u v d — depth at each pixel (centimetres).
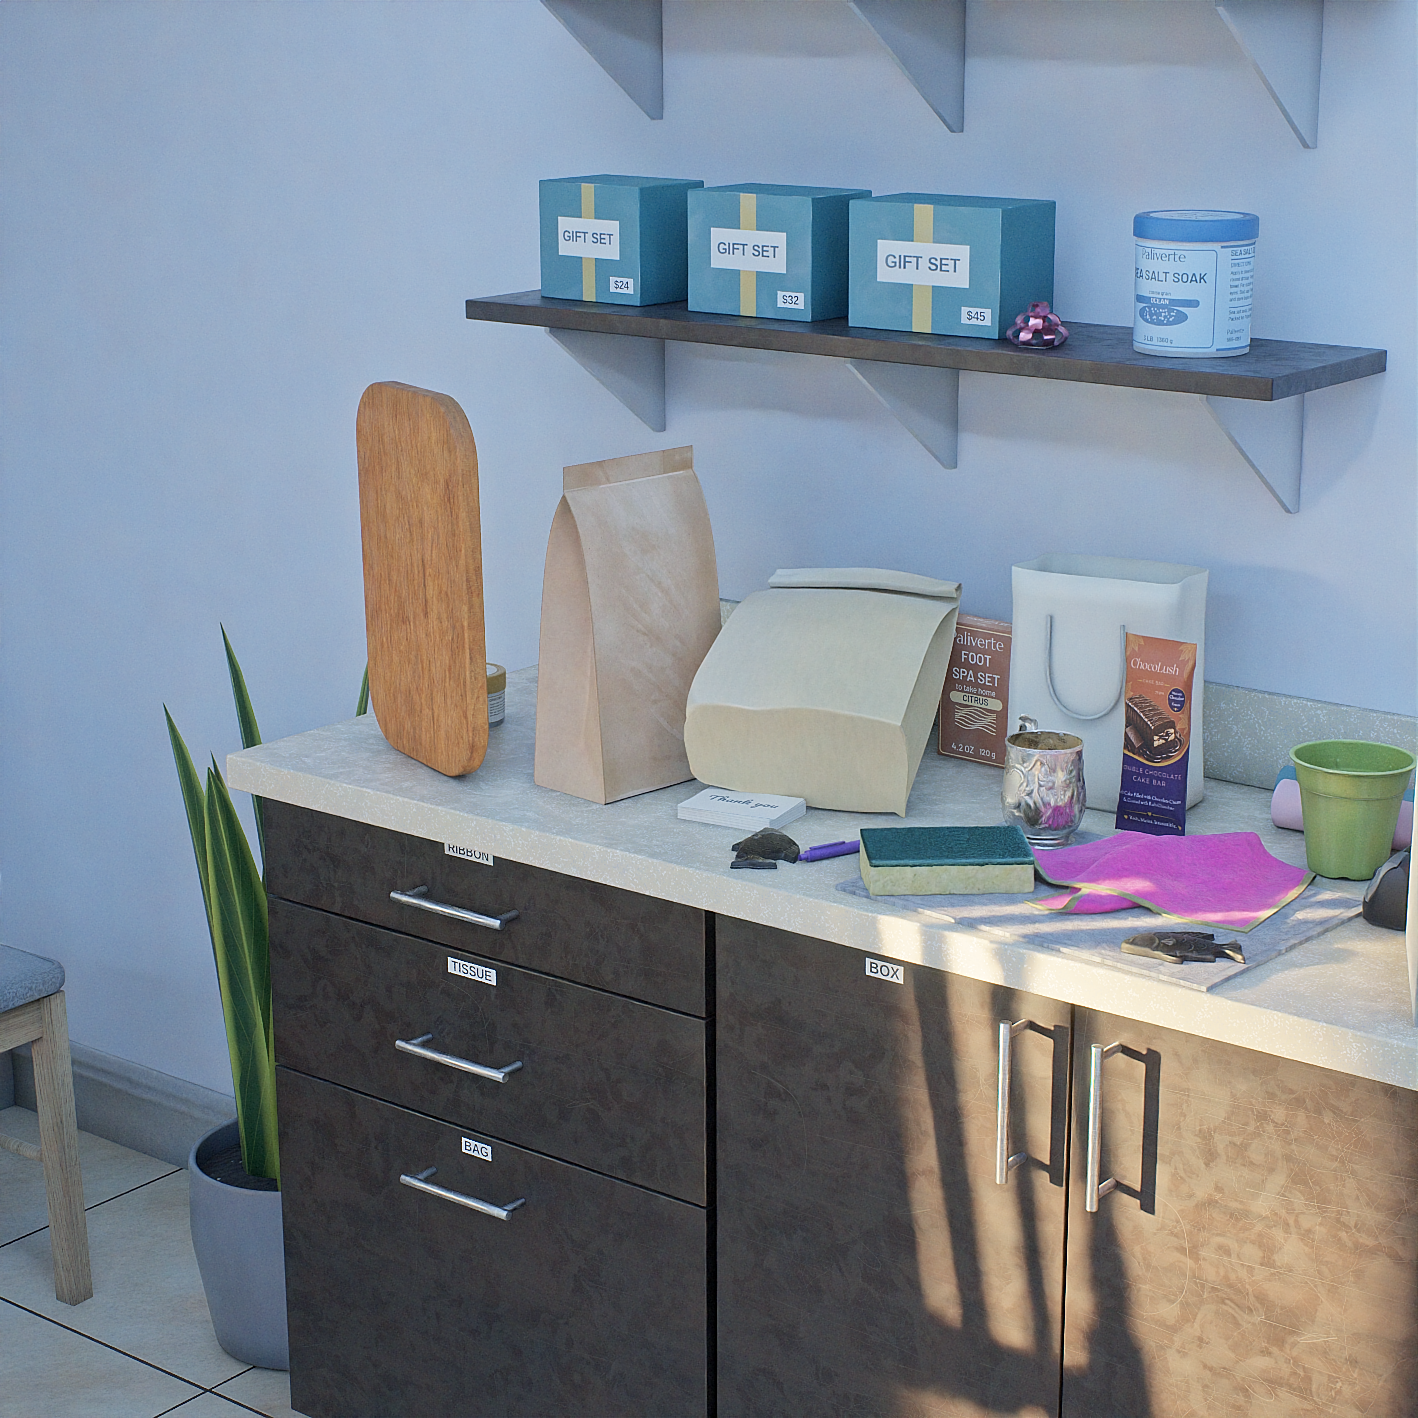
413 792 292.0
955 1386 265.5
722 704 280.5
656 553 289.1
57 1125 369.8
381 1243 312.8
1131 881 256.3
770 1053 271.4
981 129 298.7
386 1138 308.7
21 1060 438.7
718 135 320.3
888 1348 269.7
